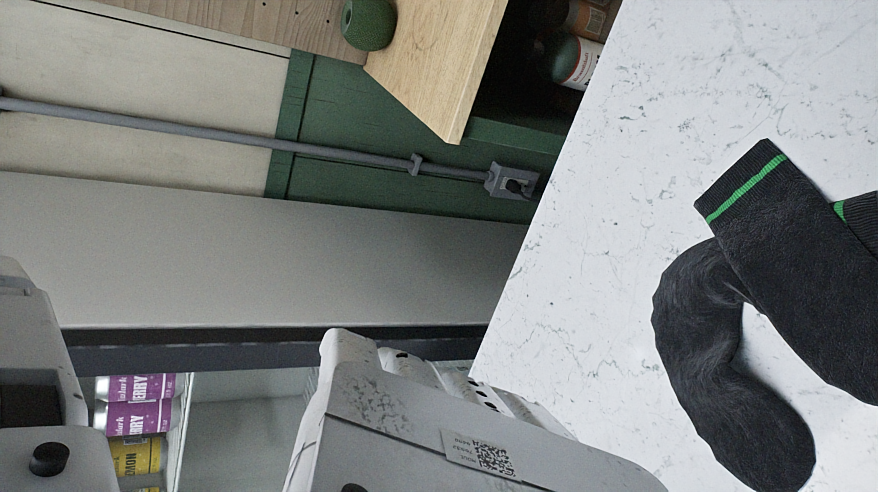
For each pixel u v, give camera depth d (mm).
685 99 534
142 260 826
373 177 1283
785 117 449
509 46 1248
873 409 382
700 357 484
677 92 542
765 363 450
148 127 1007
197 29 984
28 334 93
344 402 96
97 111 969
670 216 540
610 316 598
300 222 1093
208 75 1030
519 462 102
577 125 664
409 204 1363
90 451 71
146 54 972
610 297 600
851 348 387
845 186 407
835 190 413
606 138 621
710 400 467
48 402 79
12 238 778
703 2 523
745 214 462
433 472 88
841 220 399
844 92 412
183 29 975
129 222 906
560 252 675
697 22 528
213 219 999
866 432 385
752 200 459
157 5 912
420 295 984
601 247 616
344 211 1203
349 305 888
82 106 974
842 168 410
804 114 436
